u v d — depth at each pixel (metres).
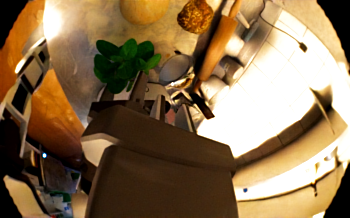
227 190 0.053
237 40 0.401
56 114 1.028
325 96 0.137
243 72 0.522
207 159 0.063
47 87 0.707
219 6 0.229
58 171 1.344
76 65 0.198
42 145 1.120
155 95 0.367
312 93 0.194
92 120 0.057
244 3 0.224
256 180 0.334
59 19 0.084
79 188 0.233
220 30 0.282
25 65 0.135
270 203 0.372
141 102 0.164
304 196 0.154
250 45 0.413
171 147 0.057
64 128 1.295
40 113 0.801
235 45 0.427
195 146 0.066
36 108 0.710
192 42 0.328
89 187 0.102
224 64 0.465
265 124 0.474
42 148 1.156
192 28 0.250
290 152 0.276
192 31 0.262
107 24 0.169
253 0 0.208
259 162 0.476
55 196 1.134
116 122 0.052
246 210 0.496
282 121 0.382
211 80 0.530
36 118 0.776
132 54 0.150
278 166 0.283
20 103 0.136
